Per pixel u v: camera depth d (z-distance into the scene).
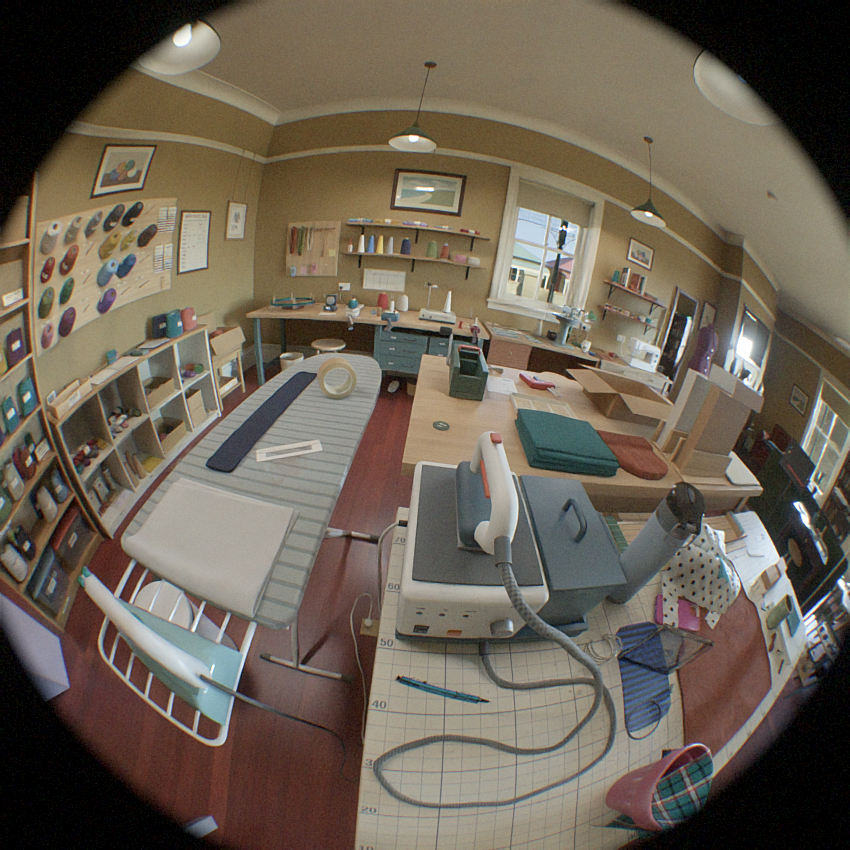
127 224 0.728
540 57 0.502
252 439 0.573
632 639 0.343
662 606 0.379
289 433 0.622
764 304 1.785
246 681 0.670
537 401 0.902
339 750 0.524
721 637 0.262
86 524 0.784
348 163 2.078
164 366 1.502
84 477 0.718
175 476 0.438
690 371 0.627
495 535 0.252
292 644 0.797
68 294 0.436
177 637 0.171
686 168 1.071
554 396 0.975
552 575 0.303
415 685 0.294
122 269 0.877
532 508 0.401
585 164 1.891
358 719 0.665
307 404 0.743
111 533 0.904
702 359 2.322
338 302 2.889
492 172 2.107
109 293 0.813
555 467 0.590
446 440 0.648
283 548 0.378
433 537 0.337
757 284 1.703
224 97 0.645
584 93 0.812
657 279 2.457
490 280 2.717
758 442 2.625
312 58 0.569
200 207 1.458
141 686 0.333
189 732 0.090
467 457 0.603
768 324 1.938
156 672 0.118
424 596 0.276
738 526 0.526
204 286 1.956
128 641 0.124
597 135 1.472
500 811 0.090
